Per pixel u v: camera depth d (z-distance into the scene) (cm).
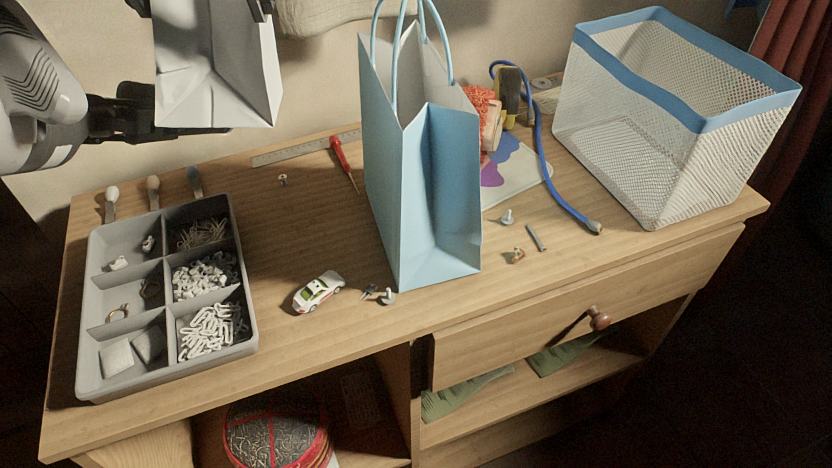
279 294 63.5
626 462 118.5
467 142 48.8
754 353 135.9
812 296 147.4
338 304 62.0
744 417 124.1
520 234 68.4
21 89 29.4
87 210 76.1
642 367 105.9
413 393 73.5
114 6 65.7
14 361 126.4
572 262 64.6
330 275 63.3
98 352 58.2
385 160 55.6
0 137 29.5
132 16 67.3
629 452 120.1
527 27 91.1
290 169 80.4
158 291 63.8
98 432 52.0
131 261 68.1
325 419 89.0
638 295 73.7
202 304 61.1
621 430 123.8
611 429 124.1
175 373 54.5
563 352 103.2
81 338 56.2
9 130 30.0
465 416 95.9
